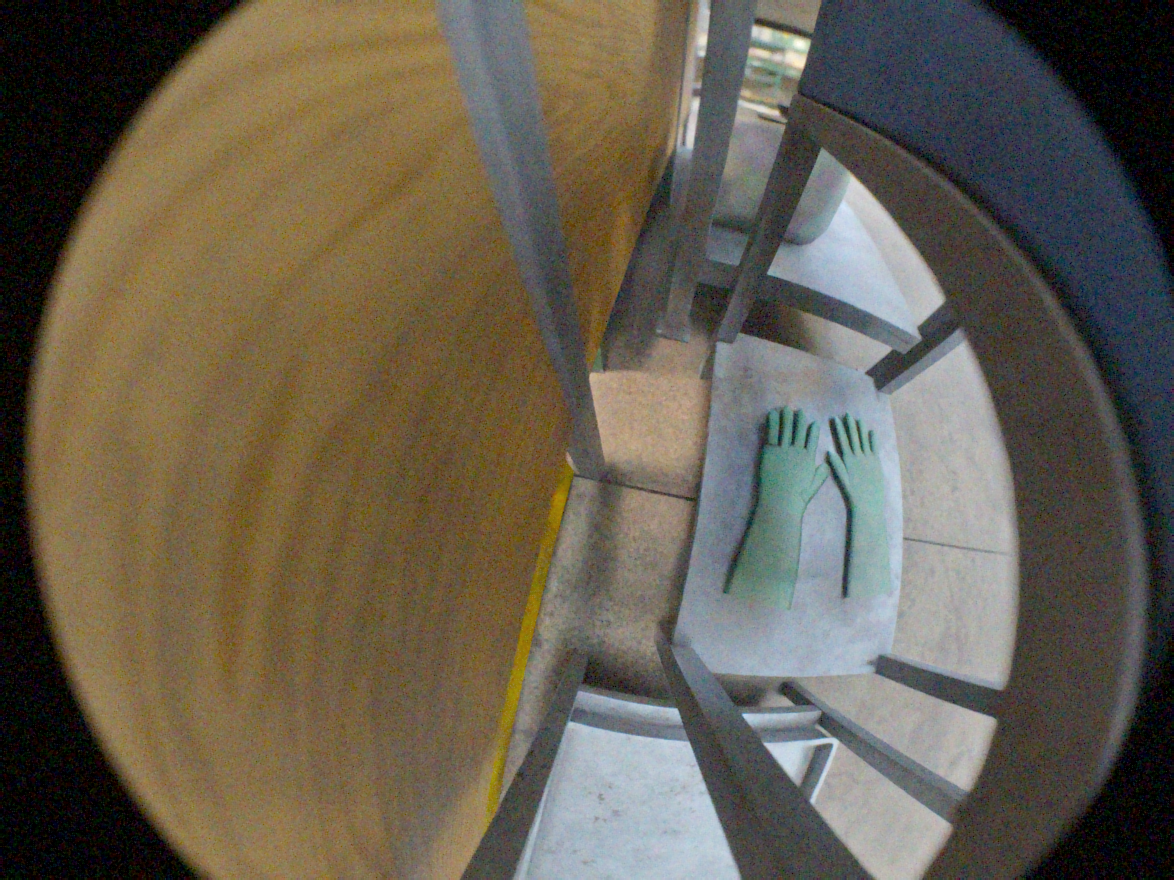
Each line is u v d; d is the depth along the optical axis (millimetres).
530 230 98
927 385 597
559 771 270
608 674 427
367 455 64
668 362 616
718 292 691
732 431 416
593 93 103
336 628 53
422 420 85
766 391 437
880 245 860
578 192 147
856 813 244
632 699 320
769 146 281
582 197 155
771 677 407
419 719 87
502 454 151
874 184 68
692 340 635
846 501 375
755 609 336
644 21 98
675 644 327
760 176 332
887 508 366
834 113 76
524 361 152
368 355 57
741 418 423
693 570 357
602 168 169
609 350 630
